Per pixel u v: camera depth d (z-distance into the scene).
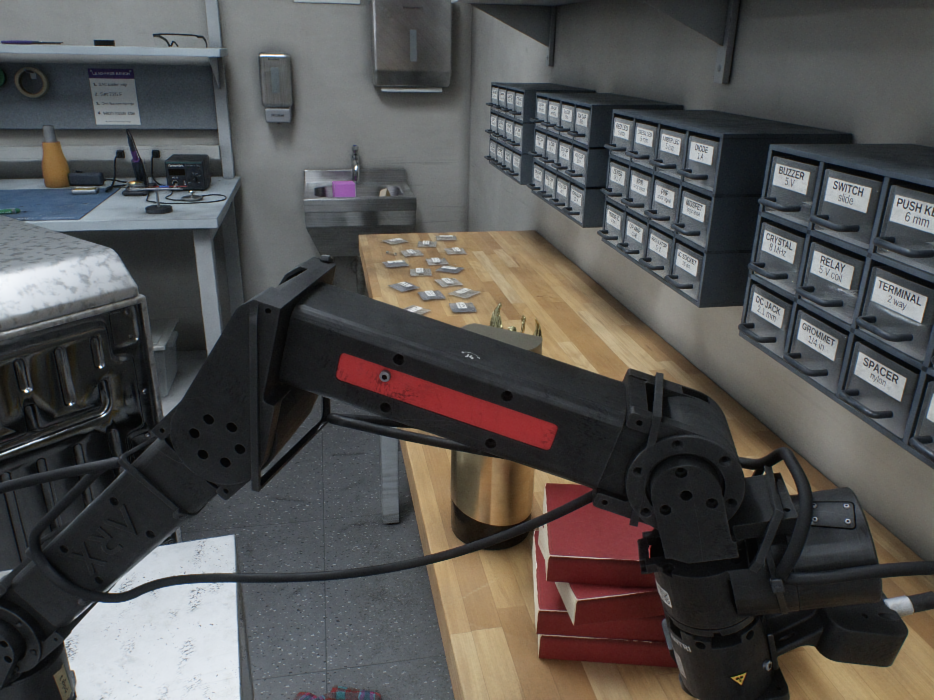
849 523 0.390
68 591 0.478
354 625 1.905
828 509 0.399
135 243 2.907
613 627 0.616
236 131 2.827
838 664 0.633
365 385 0.401
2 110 2.613
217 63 2.667
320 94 2.835
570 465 0.397
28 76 2.590
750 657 0.429
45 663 0.556
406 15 2.670
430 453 0.948
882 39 0.789
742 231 0.855
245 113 2.810
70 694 0.583
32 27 2.580
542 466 0.400
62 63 2.598
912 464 0.779
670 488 0.378
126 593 0.495
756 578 0.397
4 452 1.427
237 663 0.635
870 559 0.382
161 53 2.417
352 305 0.414
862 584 0.386
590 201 1.249
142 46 2.664
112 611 0.690
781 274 0.707
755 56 1.019
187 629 0.671
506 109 1.682
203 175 2.553
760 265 0.743
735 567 0.401
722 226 0.848
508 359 0.407
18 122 2.636
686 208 0.898
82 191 2.461
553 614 0.615
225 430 0.406
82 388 1.521
